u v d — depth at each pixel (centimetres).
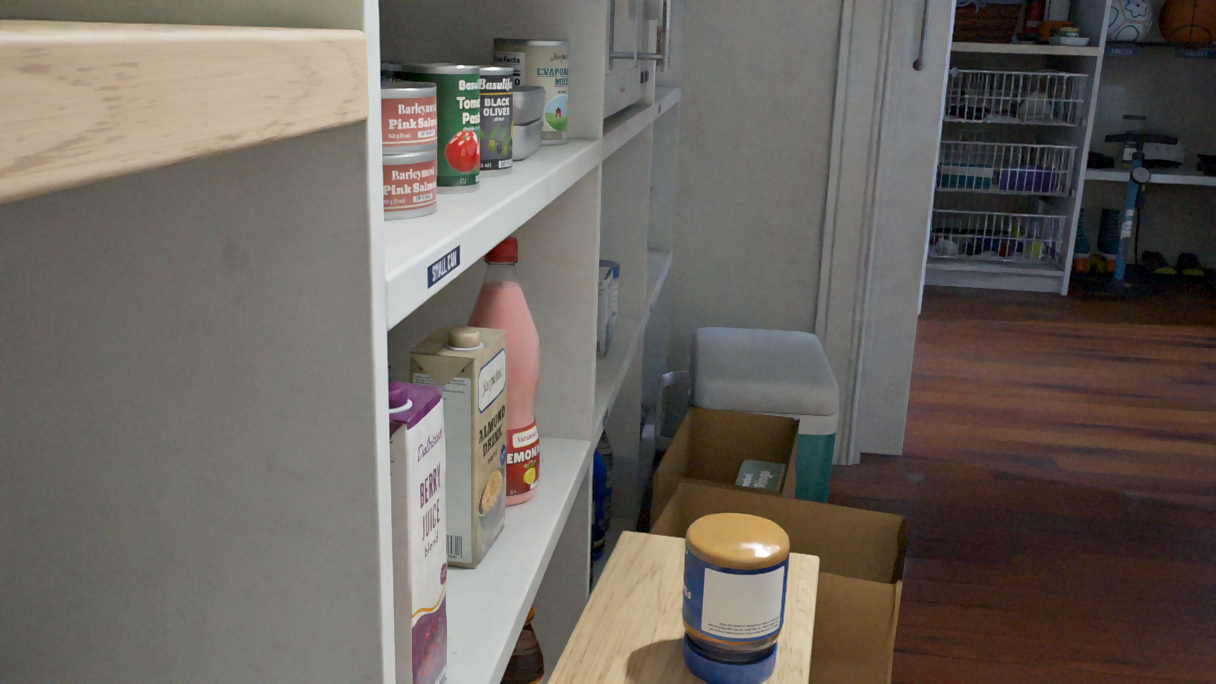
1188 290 423.0
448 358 88.9
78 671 56.3
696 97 224.6
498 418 96.3
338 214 47.6
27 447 53.0
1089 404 286.0
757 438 173.7
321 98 40.7
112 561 54.1
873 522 137.7
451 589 90.6
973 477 235.9
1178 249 466.4
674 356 240.4
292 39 37.9
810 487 189.5
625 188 172.4
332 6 45.2
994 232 436.1
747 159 226.6
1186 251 466.1
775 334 215.3
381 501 51.5
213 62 32.6
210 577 53.6
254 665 54.6
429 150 65.9
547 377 123.1
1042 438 260.3
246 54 34.6
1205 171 415.0
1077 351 334.6
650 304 188.3
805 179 226.0
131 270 49.7
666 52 148.5
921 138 224.7
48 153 25.3
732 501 143.1
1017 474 238.3
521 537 100.1
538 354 104.7
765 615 80.0
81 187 48.9
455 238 61.3
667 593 95.1
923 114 223.3
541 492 109.9
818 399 184.8
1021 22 450.9
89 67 26.6
